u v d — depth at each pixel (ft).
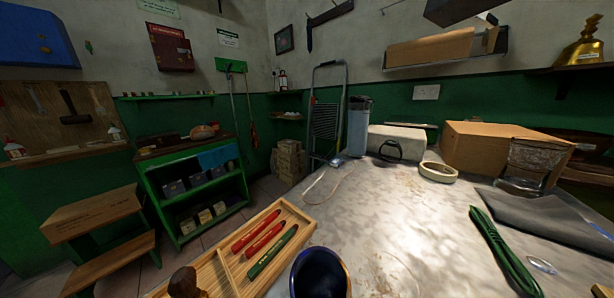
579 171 1.136
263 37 5.067
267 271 0.600
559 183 1.202
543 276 0.506
